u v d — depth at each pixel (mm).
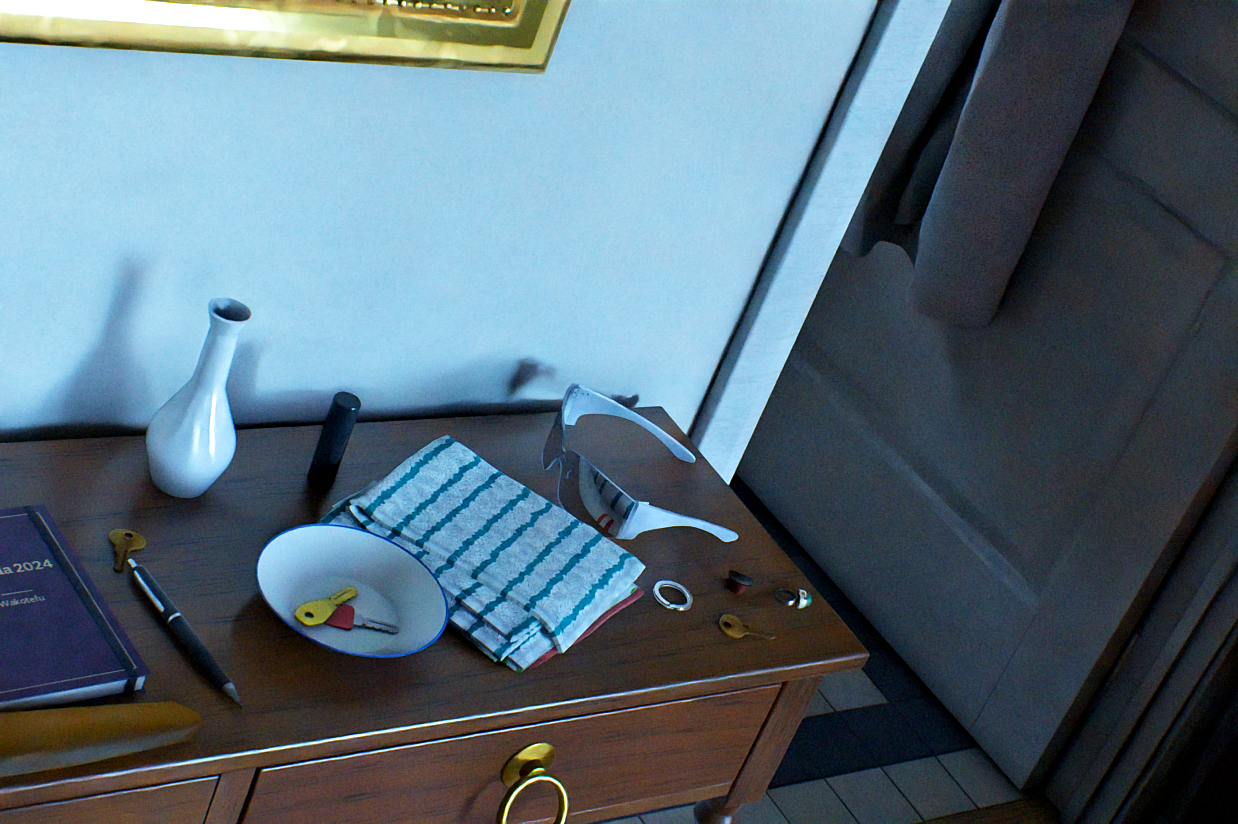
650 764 1570
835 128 1718
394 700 1378
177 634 1351
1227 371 2610
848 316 3106
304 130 1453
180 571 1408
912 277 2824
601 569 1531
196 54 1372
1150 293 2696
